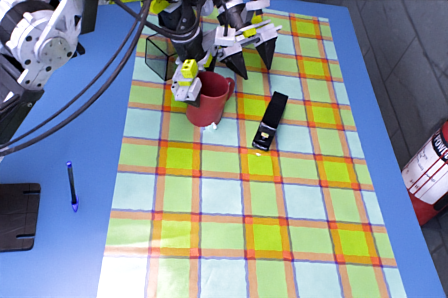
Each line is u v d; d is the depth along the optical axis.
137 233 0.799
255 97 1.073
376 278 0.833
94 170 0.864
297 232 0.861
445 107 1.232
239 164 0.937
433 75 1.298
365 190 0.957
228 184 0.900
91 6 0.589
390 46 1.545
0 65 0.618
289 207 0.894
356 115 1.099
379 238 0.889
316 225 0.879
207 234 0.823
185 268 0.775
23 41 0.565
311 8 1.355
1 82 0.618
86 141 0.903
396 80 1.484
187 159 0.920
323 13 1.350
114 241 0.782
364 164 1.003
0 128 0.626
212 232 0.827
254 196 0.894
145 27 1.156
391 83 1.512
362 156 1.017
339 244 0.863
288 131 1.023
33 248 0.751
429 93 1.306
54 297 0.710
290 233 0.857
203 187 0.885
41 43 0.577
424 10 1.379
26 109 0.637
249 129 1.005
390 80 1.520
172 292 0.746
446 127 0.978
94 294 0.723
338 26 1.322
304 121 1.053
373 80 1.634
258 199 0.892
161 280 0.755
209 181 0.896
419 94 1.352
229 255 0.805
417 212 1.119
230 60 0.957
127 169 0.878
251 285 0.779
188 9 0.765
